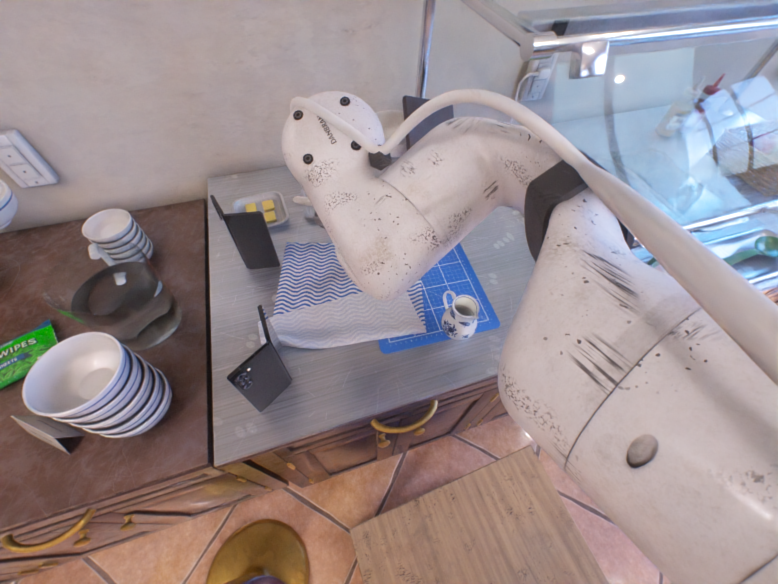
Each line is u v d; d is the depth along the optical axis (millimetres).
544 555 561
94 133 741
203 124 794
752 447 80
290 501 1207
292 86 789
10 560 804
